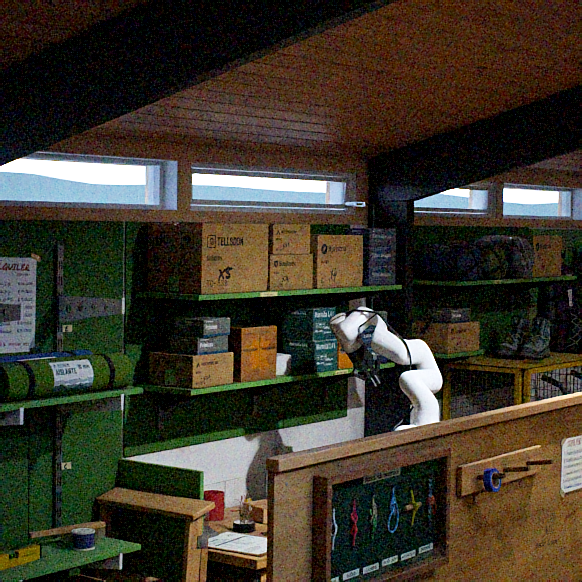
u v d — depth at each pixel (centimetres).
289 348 529.5
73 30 350.9
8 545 436.4
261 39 320.4
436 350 613.2
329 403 577.9
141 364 483.5
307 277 514.5
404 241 586.4
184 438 503.7
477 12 407.8
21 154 373.4
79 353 441.5
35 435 443.9
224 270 473.5
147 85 341.7
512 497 354.0
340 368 539.5
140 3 341.0
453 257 605.7
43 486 447.6
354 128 530.3
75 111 356.6
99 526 447.0
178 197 496.7
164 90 339.0
